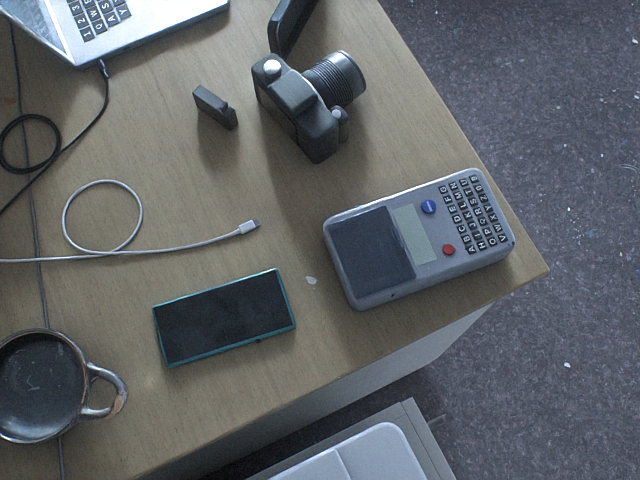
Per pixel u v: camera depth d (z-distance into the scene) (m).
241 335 0.765
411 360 1.145
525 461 1.419
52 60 0.906
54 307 0.791
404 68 0.891
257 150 0.854
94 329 0.781
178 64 0.899
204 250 0.811
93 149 0.859
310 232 0.817
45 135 0.868
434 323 0.777
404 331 0.774
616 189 1.624
